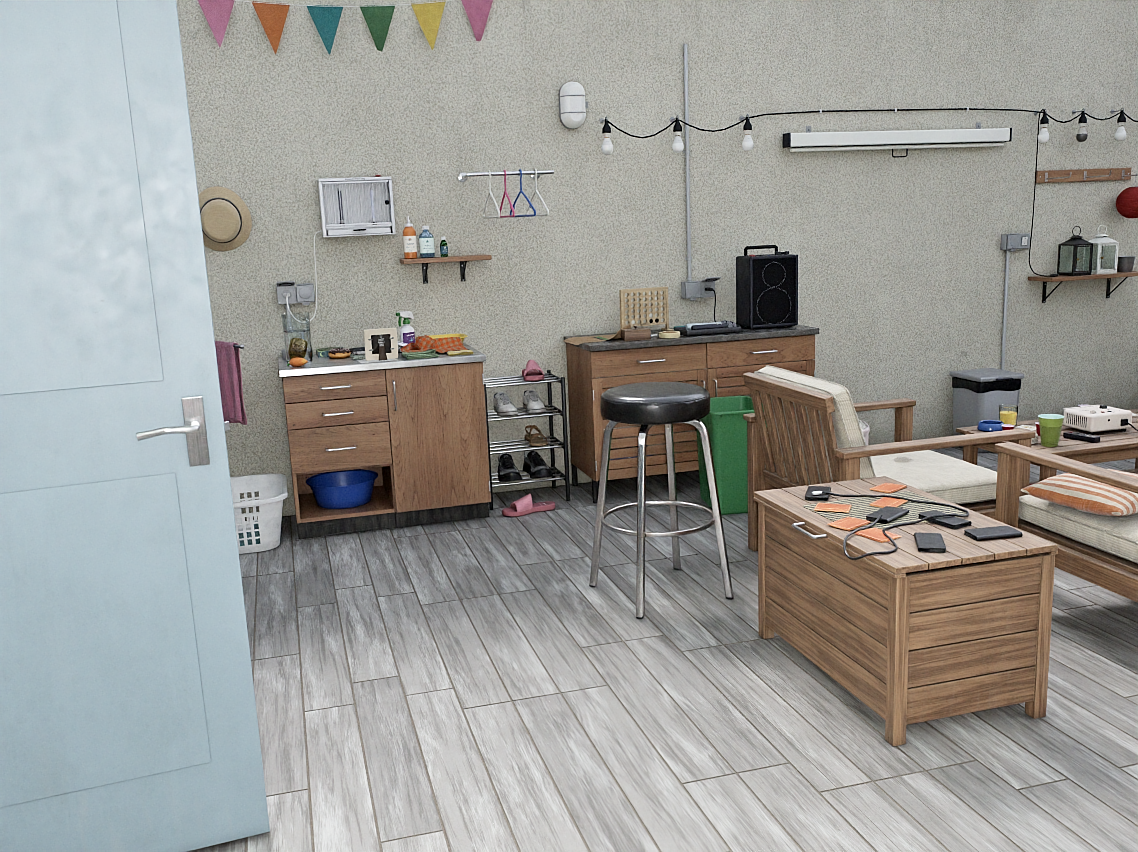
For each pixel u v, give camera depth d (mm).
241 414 4748
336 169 4949
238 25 4717
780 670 3216
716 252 5553
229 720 2363
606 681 3190
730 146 5462
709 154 5439
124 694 2264
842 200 5696
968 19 5696
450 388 4786
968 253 5974
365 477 5093
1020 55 5825
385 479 5125
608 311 5451
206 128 4761
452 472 4864
